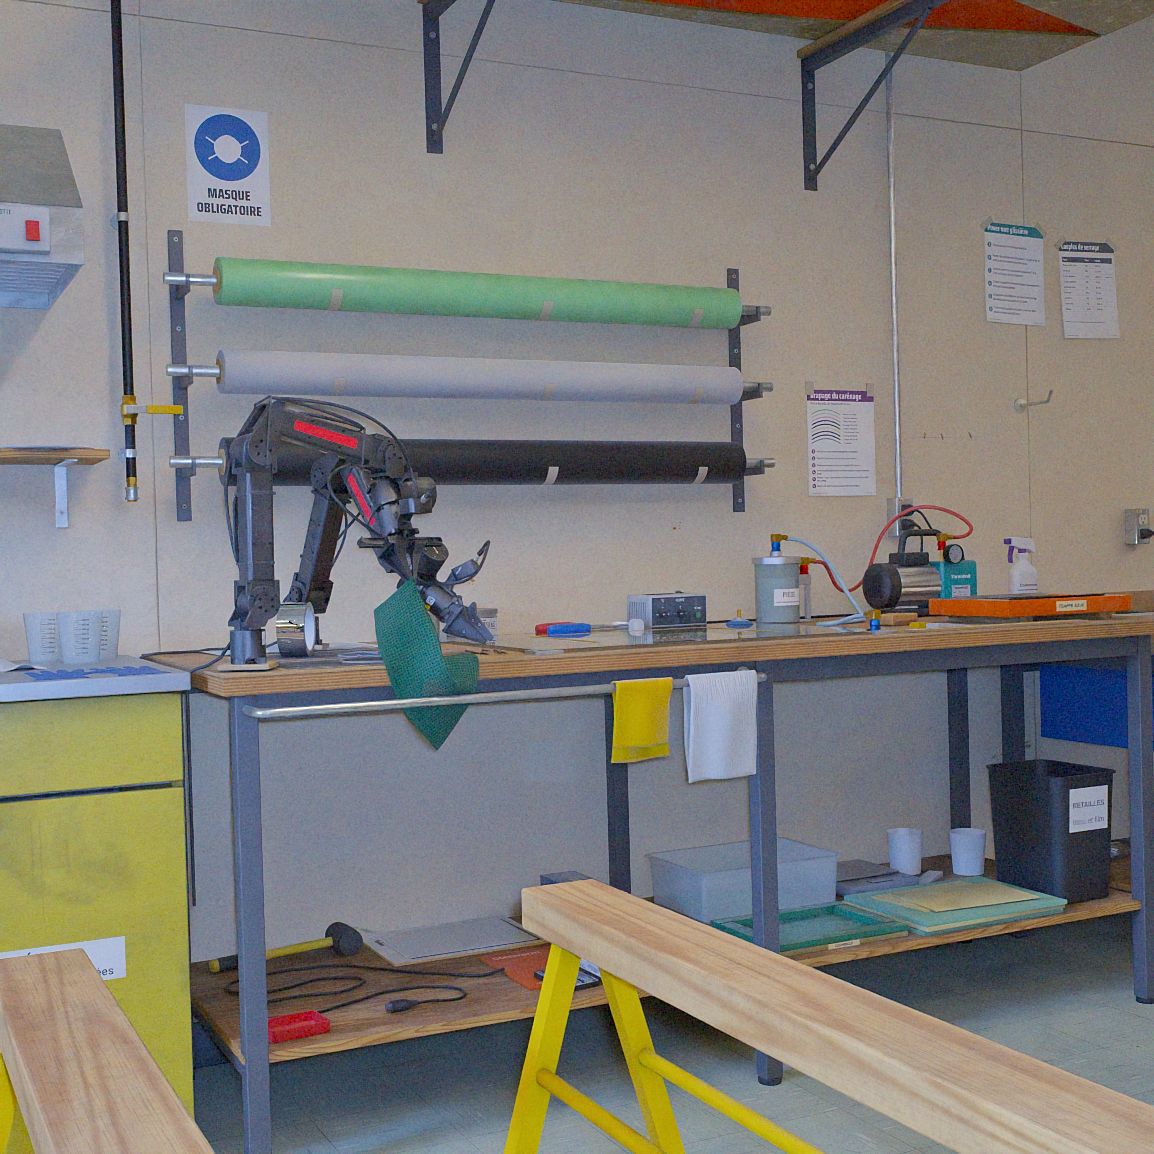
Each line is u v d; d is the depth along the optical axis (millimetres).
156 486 3182
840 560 3962
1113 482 4390
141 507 3169
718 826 3798
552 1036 1566
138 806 2558
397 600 2653
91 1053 1121
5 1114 1330
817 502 3929
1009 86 4213
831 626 3389
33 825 2483
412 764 3437
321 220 3339
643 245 3699
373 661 2657
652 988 1374
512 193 3543
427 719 2630
